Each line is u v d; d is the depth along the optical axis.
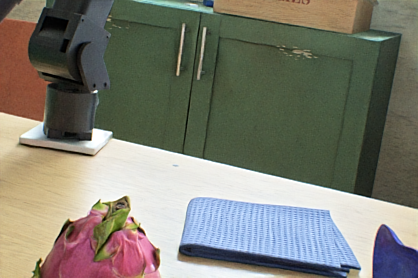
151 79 2.679
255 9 2.545
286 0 2.502
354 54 2.404
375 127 2.625
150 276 0.484
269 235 0.724
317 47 2.442
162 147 2.705
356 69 2.409
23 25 1.728
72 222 0.473
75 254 0.459
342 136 2.459
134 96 2.713
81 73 0.919
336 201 0.887
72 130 0.951
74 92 0.941
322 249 0.705
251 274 0.652
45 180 0.823
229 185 0.893
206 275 0.638
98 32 0.936
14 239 0.658
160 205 0.793
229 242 0.692
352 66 2.412
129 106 2.727
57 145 0.938
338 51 2.420
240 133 2.591
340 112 2.457
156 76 2.670
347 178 2.475
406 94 2.799
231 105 2.587
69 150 0.938
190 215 0.749
